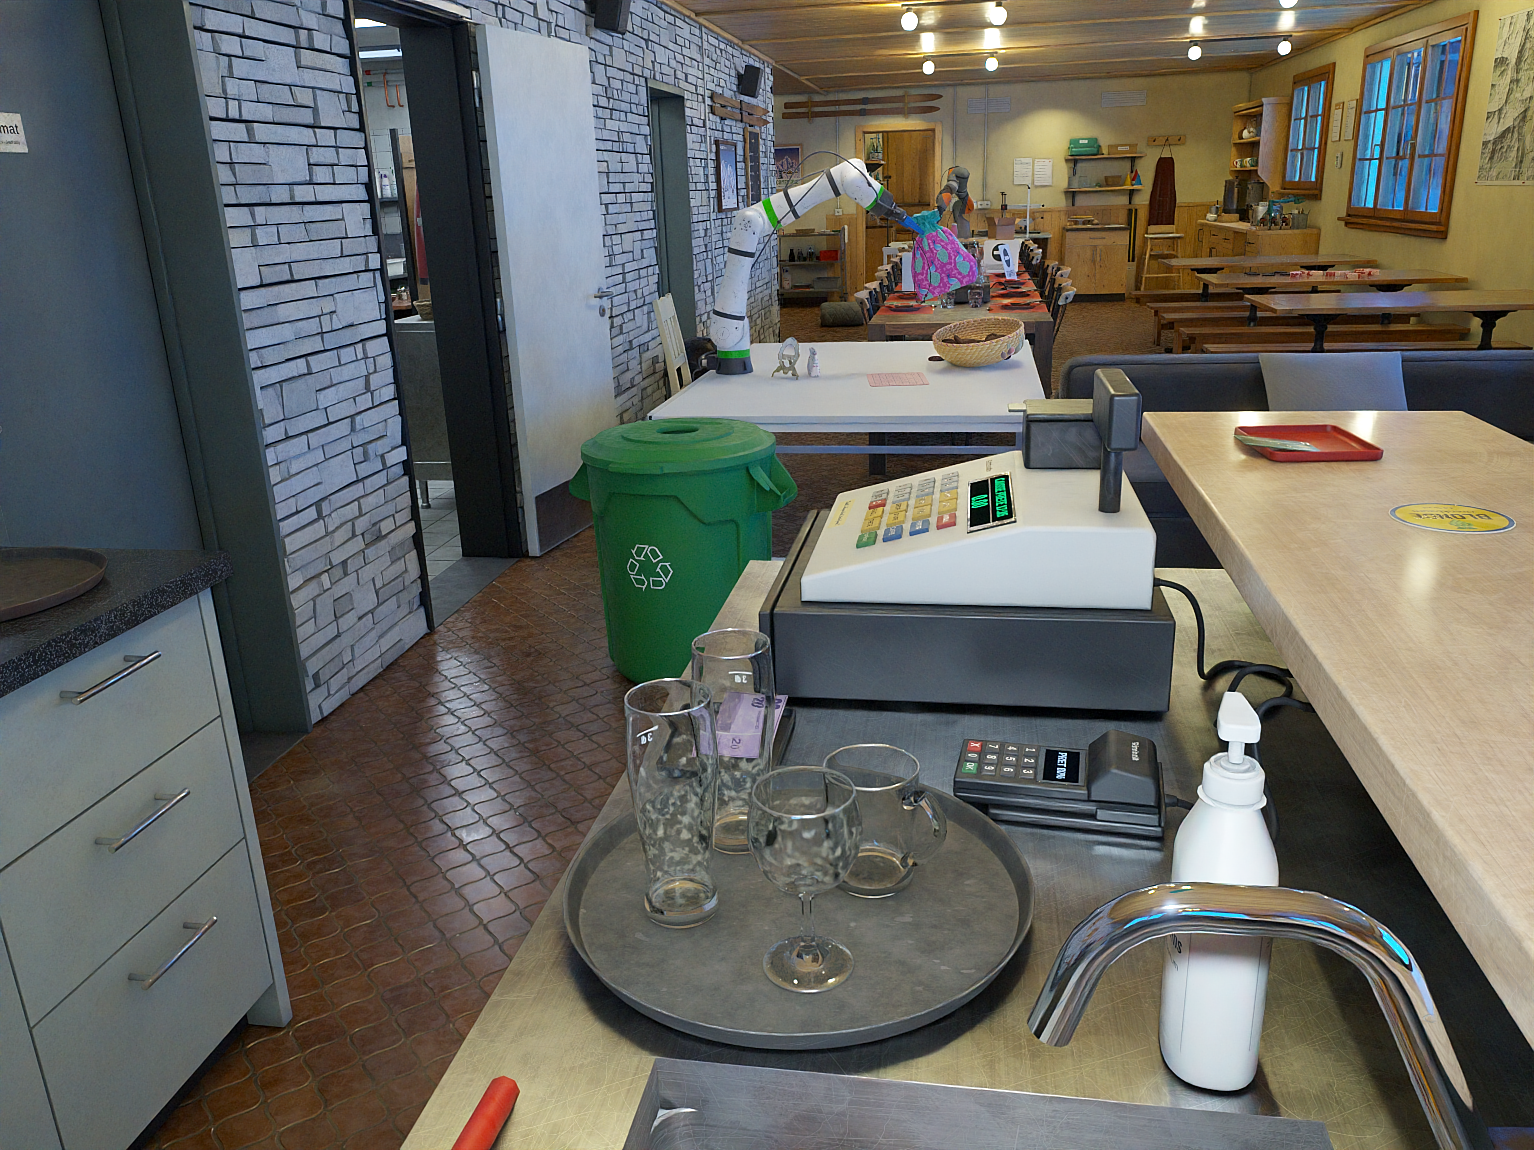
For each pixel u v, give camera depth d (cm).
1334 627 81.6
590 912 89.3
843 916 87.6
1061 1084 71.2
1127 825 97.5
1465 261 744.2
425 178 442.9
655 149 753.4
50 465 264.0
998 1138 72.0
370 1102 194.8
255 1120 191.9
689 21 756.5
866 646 122.0
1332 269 1019.8
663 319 578.9
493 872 260.0
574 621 411.7
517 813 284.9
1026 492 130.4
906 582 121.6
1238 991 67.5
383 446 371.2
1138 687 118.2
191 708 185.8
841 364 487.9
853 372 465.8
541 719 335.4
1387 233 885.8
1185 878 67.6
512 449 476.2
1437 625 81.2
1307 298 642.9
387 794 296.1
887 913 87.8
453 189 442.3
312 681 336.2
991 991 79.6
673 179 758.5
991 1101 71.2
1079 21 856.4
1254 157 1308.2
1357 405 416.2
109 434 281.9
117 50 278.1
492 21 449.6
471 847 270.4
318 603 336.4
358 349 357.1
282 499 317.2
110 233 280.9
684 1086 75.0
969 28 870.4
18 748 151.9
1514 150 678.8
